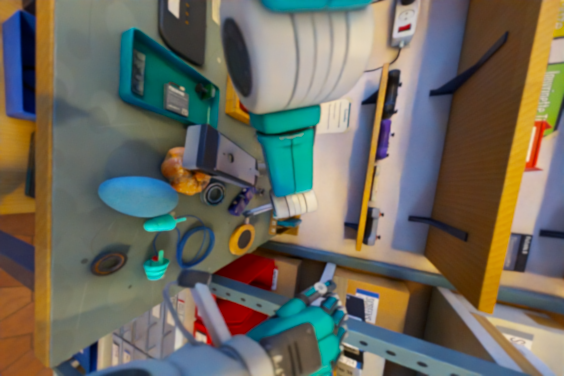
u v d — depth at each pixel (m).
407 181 0.591
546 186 0.475
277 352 0.113
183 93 0.262
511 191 0.298
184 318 0.472
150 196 0.196
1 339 0.712
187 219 0.314
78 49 0.173
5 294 0.706
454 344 0.413
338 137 0.670
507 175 0.299
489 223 0.320
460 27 0.530
